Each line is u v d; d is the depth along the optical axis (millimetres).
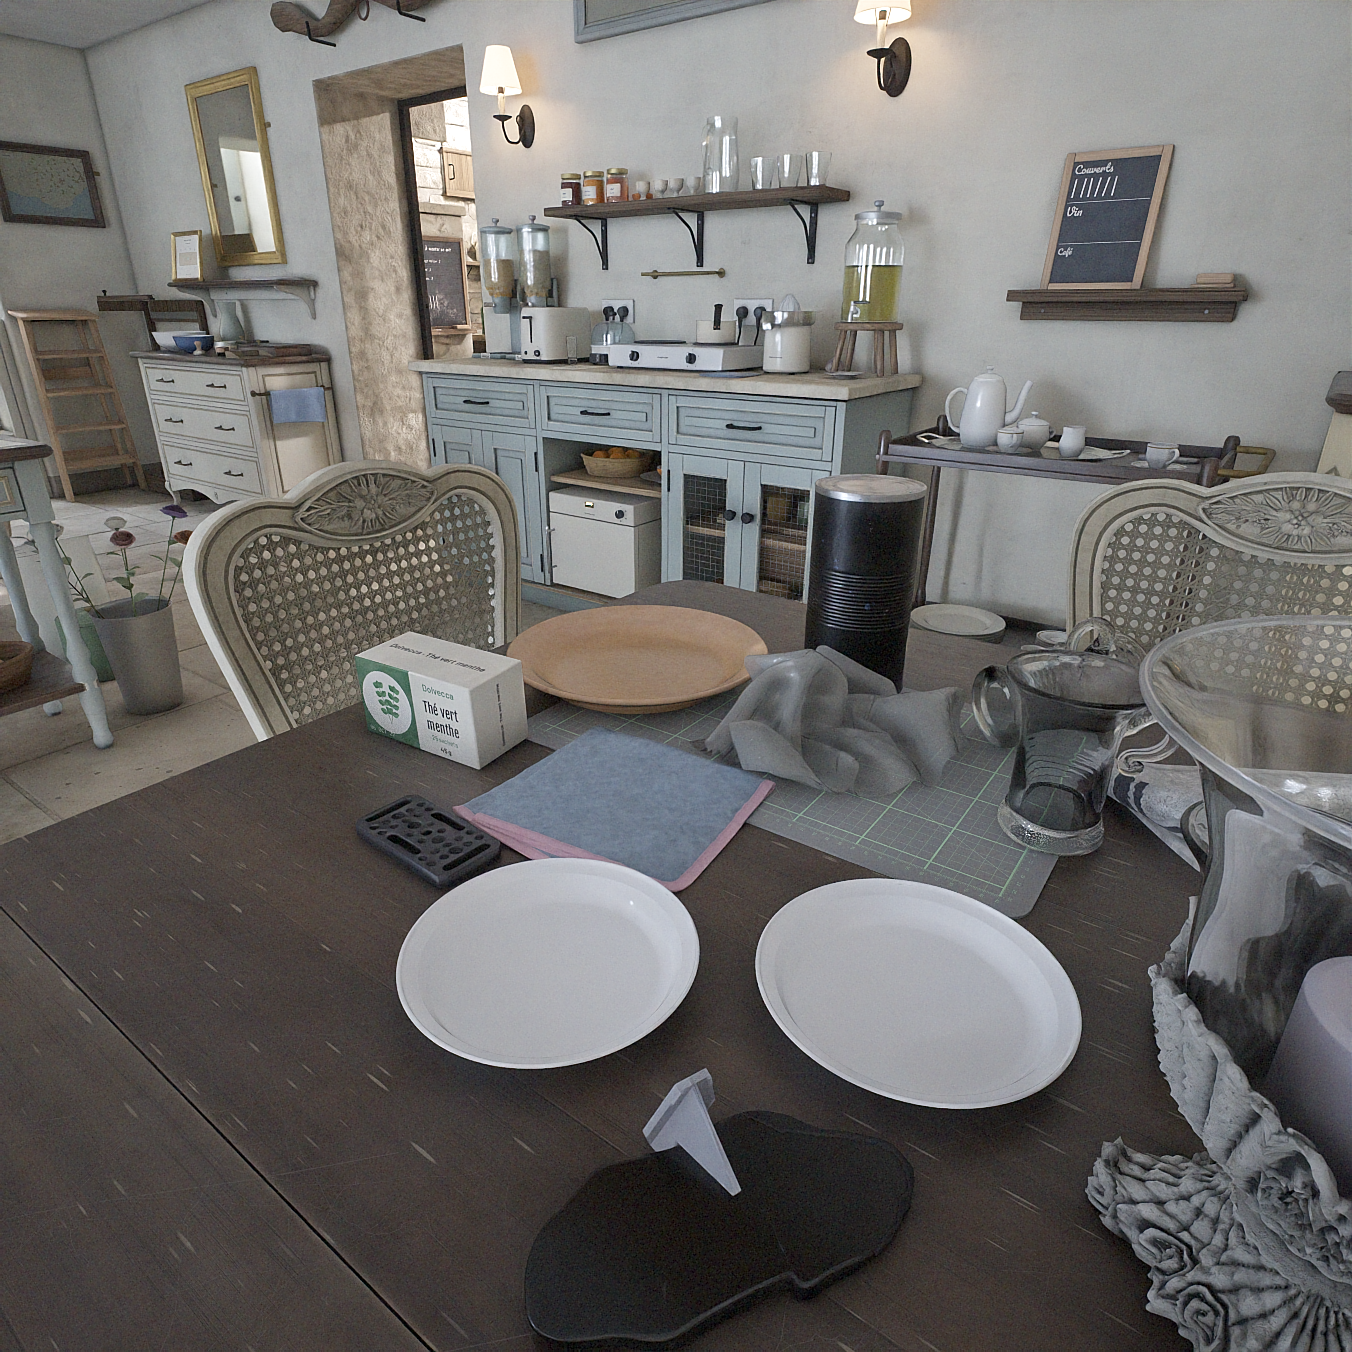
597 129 3086
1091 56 2177
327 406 4504
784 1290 336
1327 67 1931
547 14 3059
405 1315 329
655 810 641
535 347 3108
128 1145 396
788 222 2778
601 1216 351
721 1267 334
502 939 522
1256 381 2187
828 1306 331
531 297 3309
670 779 677
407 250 4455
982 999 477
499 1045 448
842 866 590
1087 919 539
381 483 988
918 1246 353
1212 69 2048
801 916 521
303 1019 464
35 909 549
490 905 544
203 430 4565
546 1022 462
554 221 3326
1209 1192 331
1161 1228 338
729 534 2719
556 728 777
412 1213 365
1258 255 2106
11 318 4925
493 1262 347
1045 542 2618
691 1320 317
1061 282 2317
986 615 2548
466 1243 354
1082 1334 322
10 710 2114
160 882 574
